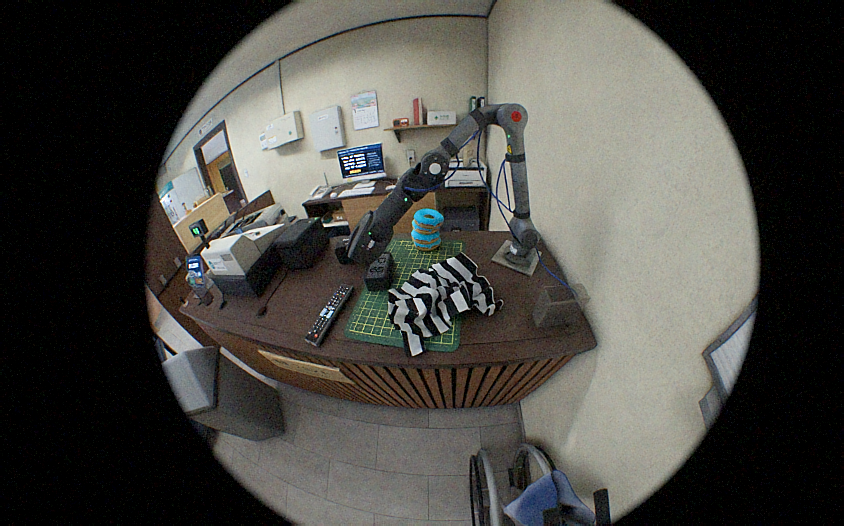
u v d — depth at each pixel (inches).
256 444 22.32
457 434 35.04
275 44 23.44
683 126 5.31
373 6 24.30
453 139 15.95
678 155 6.65
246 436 19.91
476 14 34.37
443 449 32.20
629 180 12.25
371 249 18.79
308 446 27.72
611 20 5.18
